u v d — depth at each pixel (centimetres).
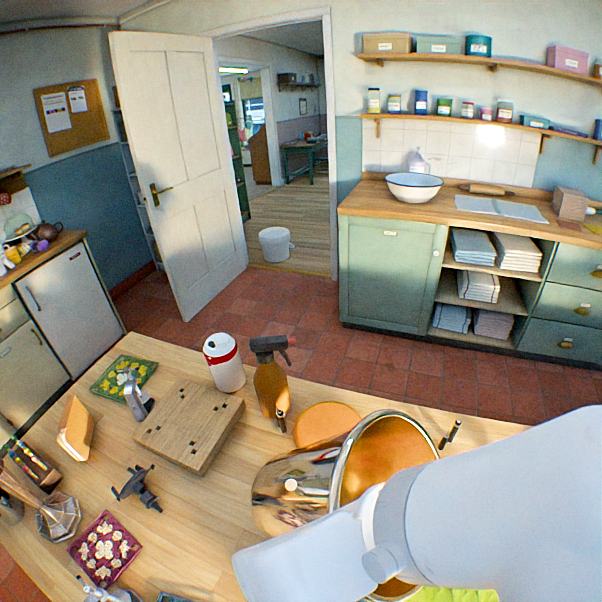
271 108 474.0
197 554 44.3
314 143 519.4
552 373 169.1
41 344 154.9
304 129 608.8
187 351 87.9
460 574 10.4
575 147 149.5
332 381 181.8
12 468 53.9
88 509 49.2
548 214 151.6
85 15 161.0
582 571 6.1
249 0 163.3
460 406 159.4
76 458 56.0
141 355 87.1
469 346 192.4
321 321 228.7
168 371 81.5
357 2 147.6
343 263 184.7
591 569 5.9
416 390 171.6
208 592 38.9
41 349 155.3
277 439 63.8
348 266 185.6
